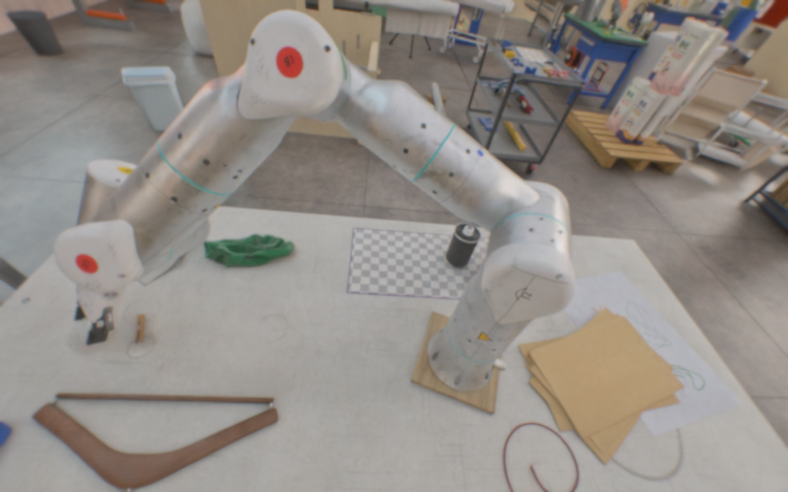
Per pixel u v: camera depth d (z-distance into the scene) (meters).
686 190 3.011
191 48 3.928
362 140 0.439
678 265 2.252
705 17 6.169
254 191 2.236
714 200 2.946
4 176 2.037
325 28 3.744
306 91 0.334
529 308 0.428
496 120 2.439
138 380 0.628
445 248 0.985
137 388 0.618
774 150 3.306
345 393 0.659
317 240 0.943
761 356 1.801
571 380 0.721
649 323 0.882
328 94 0.340
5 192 1.945
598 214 2.561
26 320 0.680
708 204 2.883
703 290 2.110
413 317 0.803
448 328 0.633
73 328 0.681
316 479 0.556
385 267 0.903
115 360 0.648
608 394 0.710
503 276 0.402
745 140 3.669
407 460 0.592
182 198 0.397
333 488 0.550
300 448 0.584
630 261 1.051
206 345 0.691
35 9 3.855
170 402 0.609
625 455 0.643
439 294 0.861
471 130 3.323
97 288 0.427
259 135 0.376
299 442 0.590
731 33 9.607
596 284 0.959
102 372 0.630
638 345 0.805
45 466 0.524
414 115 0.404
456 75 4.457
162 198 0.392
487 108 3.781
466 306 0.537
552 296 0.398
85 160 2.241
